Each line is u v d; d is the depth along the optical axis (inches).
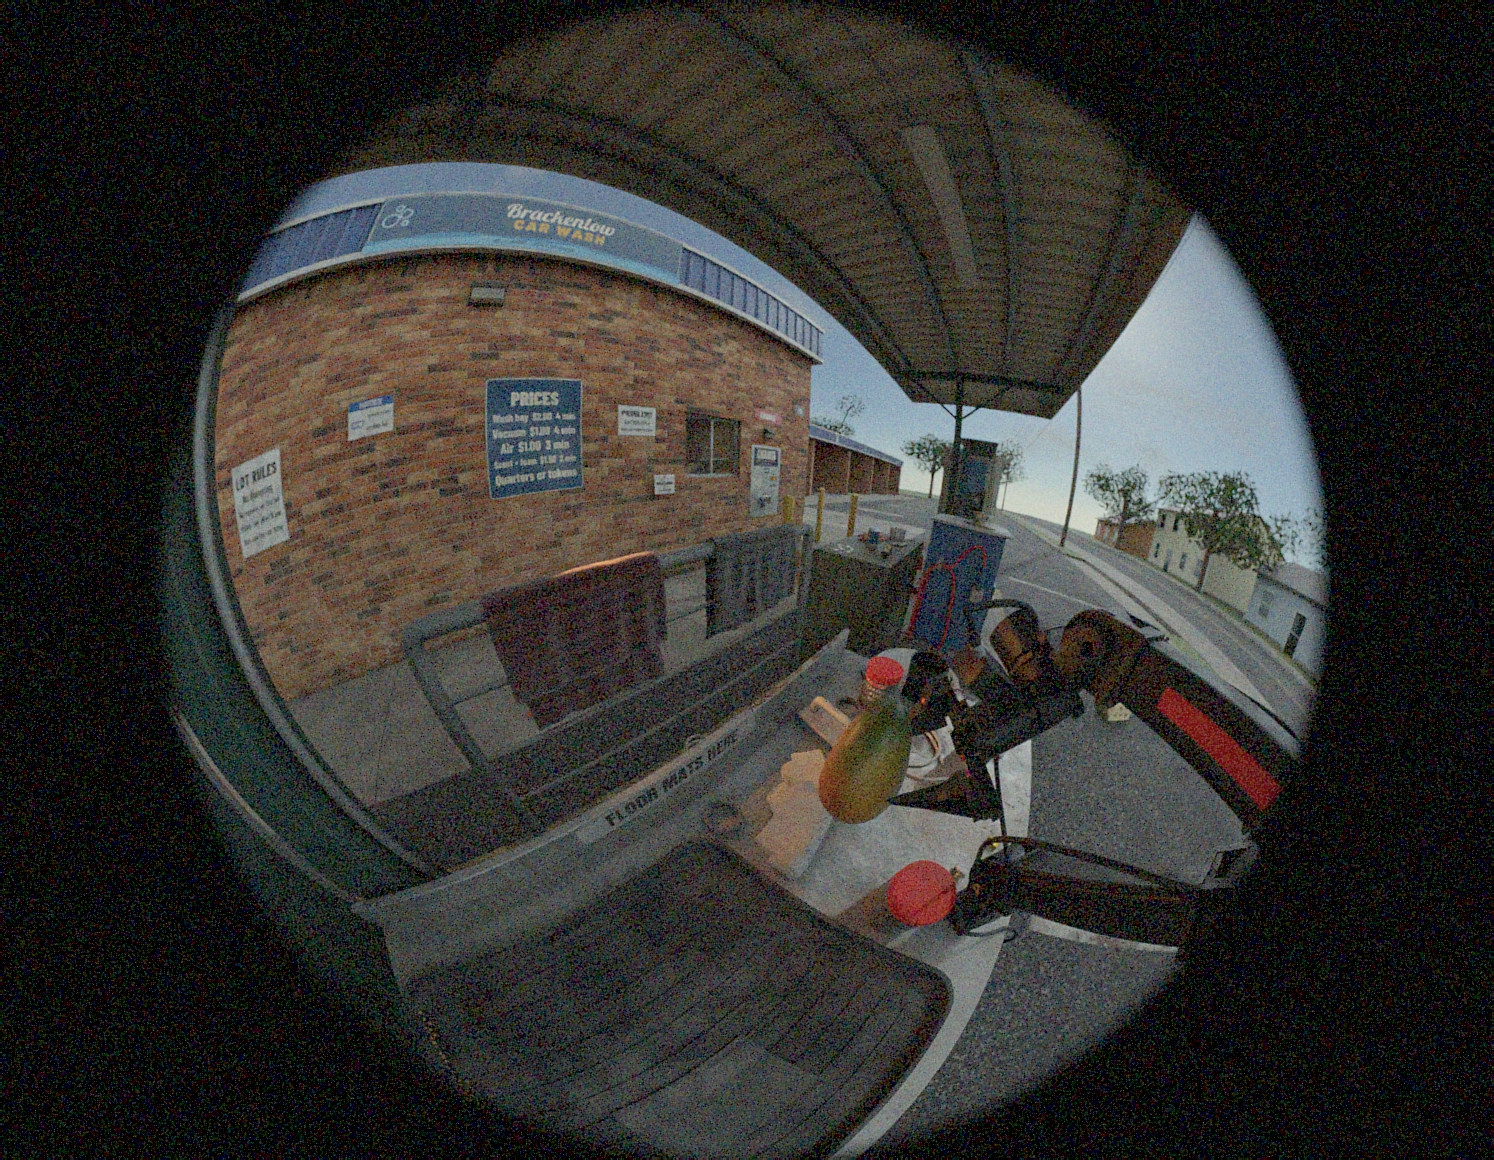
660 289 83.16
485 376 56.36
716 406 124.90
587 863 9.73
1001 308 41.83
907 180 15.68
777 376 146.79
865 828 12.35
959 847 9.83
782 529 36.06
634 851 10.95
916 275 43.58
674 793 14.72
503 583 81.23
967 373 89.33
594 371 81.50
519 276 47.11
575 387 79.09
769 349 135.76
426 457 51.68
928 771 15.33
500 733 45.71
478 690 15.38
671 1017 3.16
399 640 54.88
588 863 9.74
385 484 43.64
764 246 41.67
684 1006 3.75
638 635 24.08
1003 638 8.69
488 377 57.20
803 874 10.22
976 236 22.37
